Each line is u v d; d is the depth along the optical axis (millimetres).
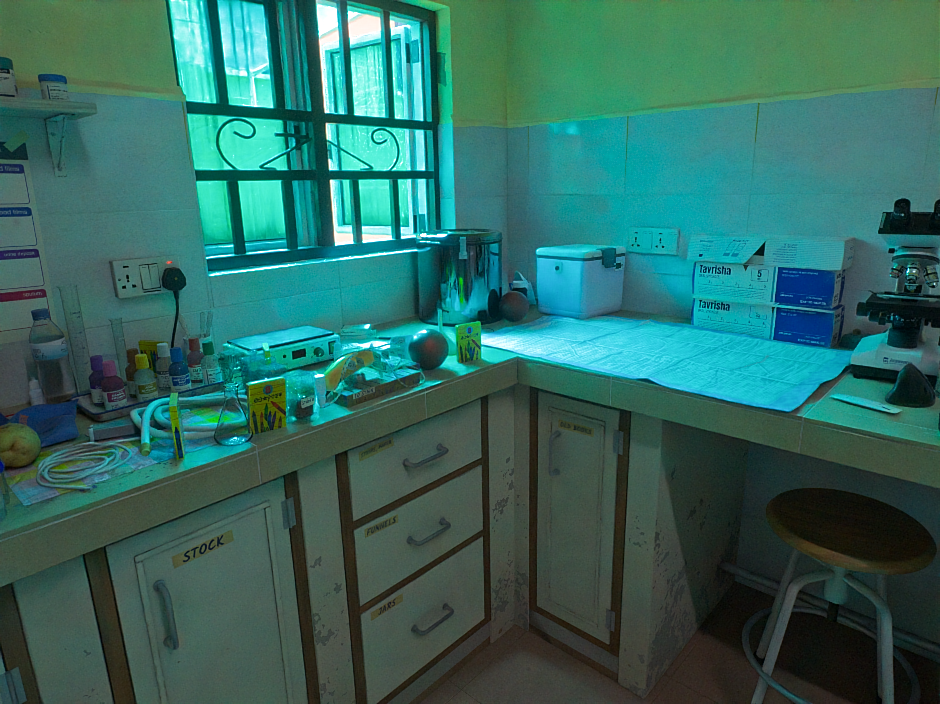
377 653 1434
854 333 1578
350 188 1933
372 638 1413
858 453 1080
